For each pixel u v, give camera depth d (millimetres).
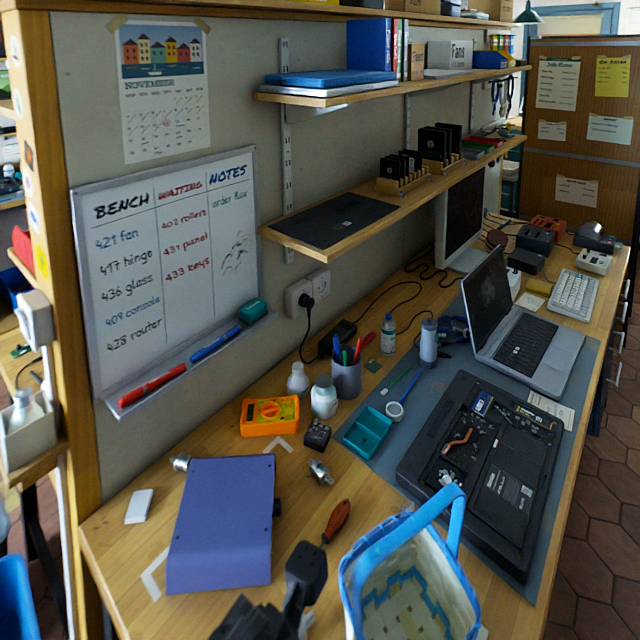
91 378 794
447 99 1911
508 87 2396
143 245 847
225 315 1027
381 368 1179
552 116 2433
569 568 1388
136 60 813
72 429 788
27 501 1390
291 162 1172
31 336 737
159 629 672
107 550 772
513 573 722
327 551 760
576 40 2303
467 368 1170
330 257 932
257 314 1032
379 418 1015
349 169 1384
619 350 1664
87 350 789
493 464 882
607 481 1646
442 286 1565
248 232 1059
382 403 1060
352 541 774
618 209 2274
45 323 745
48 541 1482
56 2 696
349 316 1410
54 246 733
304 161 1213
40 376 1169
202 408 1015
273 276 1160
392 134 1571
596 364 1183
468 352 1231
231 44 980
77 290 769
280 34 1095
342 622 674
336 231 1041
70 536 847
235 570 709
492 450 911
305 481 877
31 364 1214
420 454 900
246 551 716
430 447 915
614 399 2006
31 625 984
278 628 491
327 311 1368
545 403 1054
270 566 713
